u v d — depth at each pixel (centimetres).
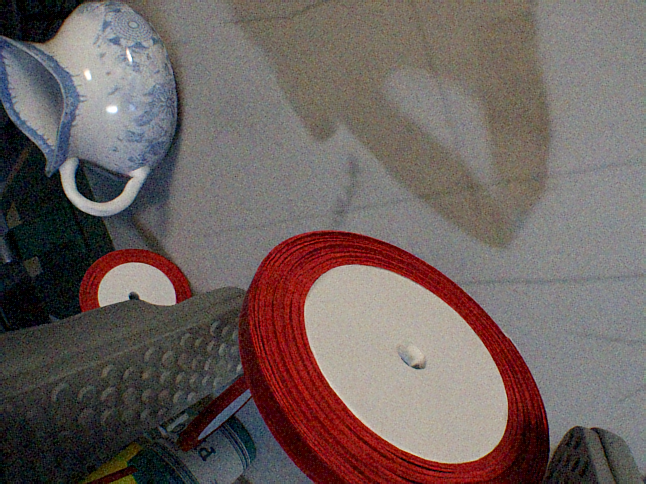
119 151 21.2
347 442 6.3
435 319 10.6
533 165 13.3
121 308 6.8
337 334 8.4
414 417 7.5
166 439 32.8
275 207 21.8
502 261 15.3
